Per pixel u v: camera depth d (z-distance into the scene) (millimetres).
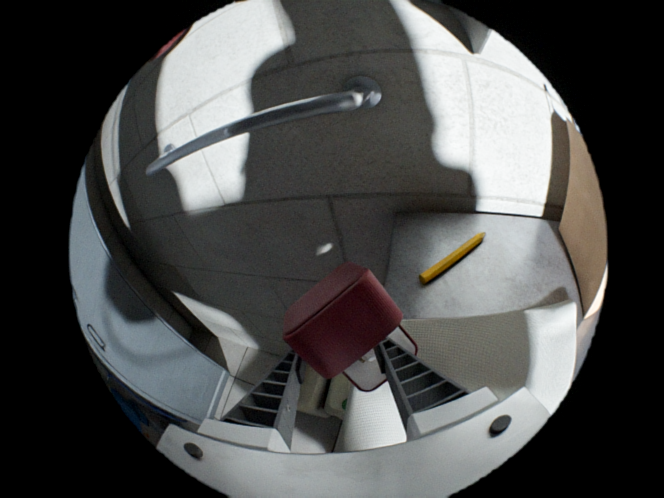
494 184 286
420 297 241
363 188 358
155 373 590
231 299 768
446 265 253
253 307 759
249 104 288
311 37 198
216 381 945
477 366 167
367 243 437
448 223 313
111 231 714
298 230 453
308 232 451
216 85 263
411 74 216
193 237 564
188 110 299
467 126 244
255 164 366
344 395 695
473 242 264
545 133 185
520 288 210
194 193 446
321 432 794
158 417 695
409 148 293
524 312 187
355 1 134
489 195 302
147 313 626
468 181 301
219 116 307
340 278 121
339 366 99
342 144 314
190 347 827
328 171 350
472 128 243
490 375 156
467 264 256
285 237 475
